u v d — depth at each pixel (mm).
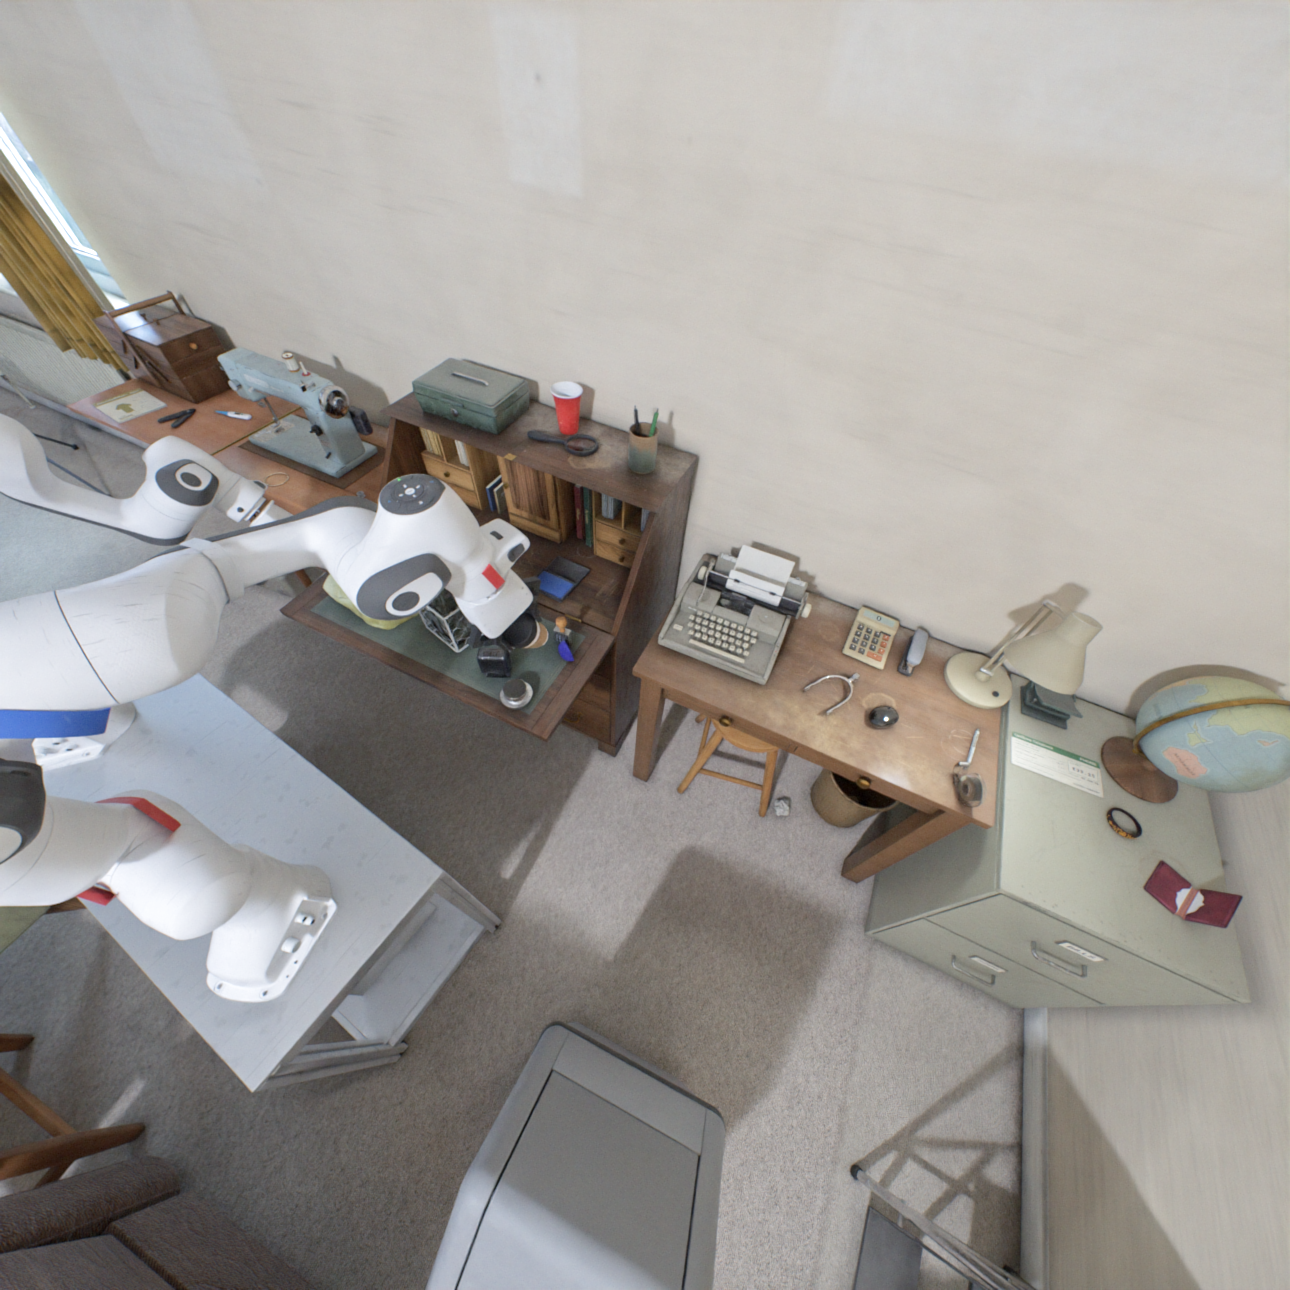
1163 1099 1089
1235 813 1190
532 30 879
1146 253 767
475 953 1520
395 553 575
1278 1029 951
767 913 1646
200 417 1733
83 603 426
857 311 973
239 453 1634
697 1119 840
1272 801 1124
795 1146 1323
